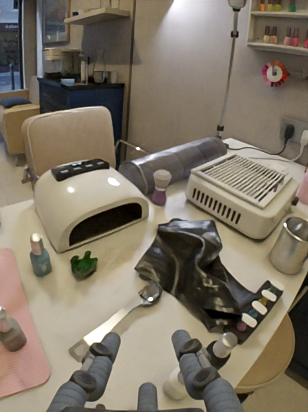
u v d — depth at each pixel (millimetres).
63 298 298
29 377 183
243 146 941
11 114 1993
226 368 199
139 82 1529
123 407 164
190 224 430
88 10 1590
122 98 1683
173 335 152
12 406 149
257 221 398
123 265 364
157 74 1379
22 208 489
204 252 318
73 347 225
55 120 963
